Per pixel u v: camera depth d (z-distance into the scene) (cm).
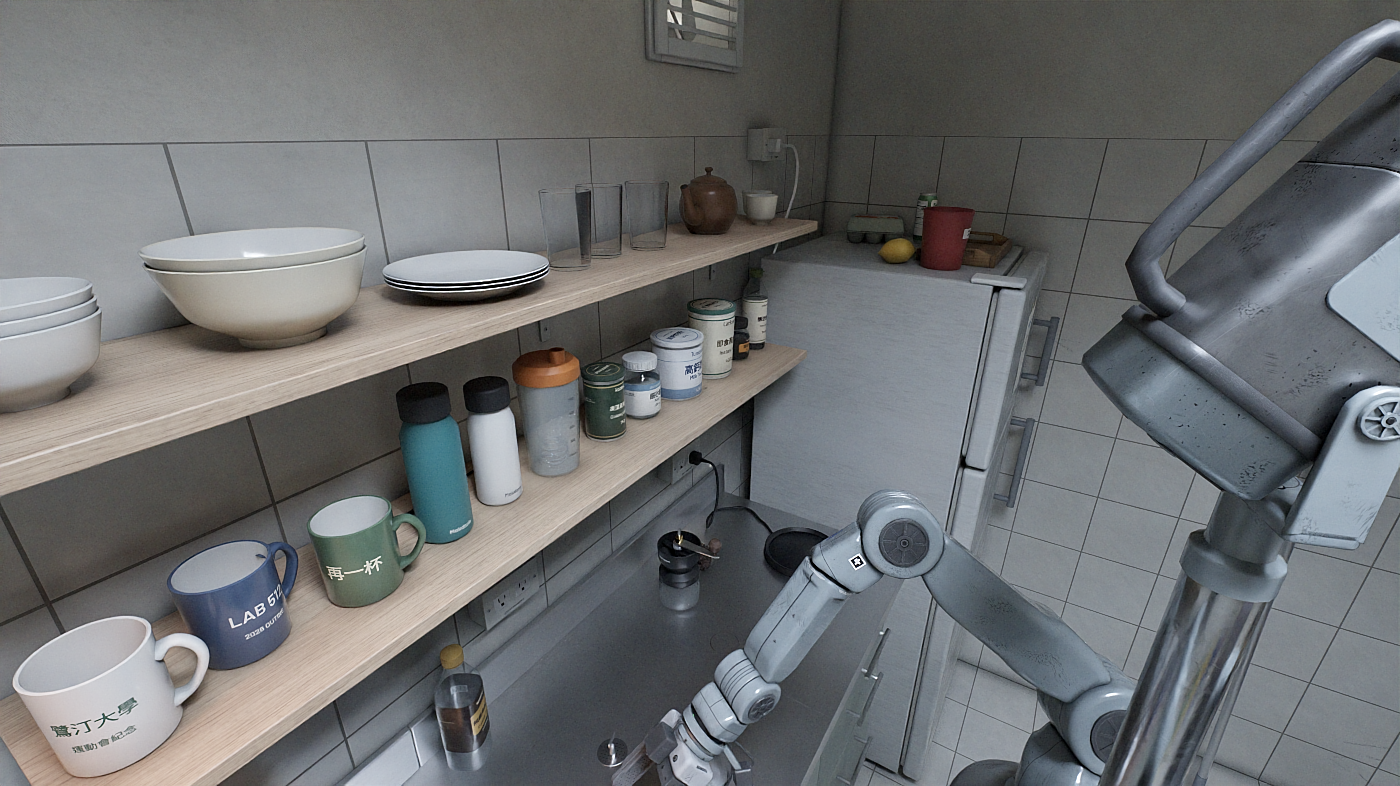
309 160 69.3
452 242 87.1
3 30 48.7
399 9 74.1
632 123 113.8
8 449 38.4
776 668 77.6
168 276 49.0
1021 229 174.8
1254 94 141.4
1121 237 163.2
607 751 104.4
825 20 173.0
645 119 116.7
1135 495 181.6
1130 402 39.1
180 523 66.2
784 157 169.6
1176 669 48.4
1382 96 36.1
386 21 73.1
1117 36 150.6
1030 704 213.6
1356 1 129.0
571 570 127.3
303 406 74.5
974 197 178.4
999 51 164.0
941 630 162.1
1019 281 127.0
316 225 71.4
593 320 116.4
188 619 57.5
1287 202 37.4
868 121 186.9
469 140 85.9
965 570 73.1
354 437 80.9
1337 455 35.7
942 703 201.6
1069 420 184.4
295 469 75.3
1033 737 80.3
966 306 132.6
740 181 152.0
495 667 111.8
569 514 84.7
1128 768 53.3
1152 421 38.8
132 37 55.0
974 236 181.8
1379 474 35.5
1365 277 33.2
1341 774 177.0
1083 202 165.1
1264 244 36.7
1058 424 186.4
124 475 61.3
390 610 67.7
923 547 72.8
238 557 63.8
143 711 50.8
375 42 72.6
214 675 59.5
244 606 58.6
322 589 70.6
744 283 165.5
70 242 54.5
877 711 182.7
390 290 76.2
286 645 63.0
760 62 148.0
